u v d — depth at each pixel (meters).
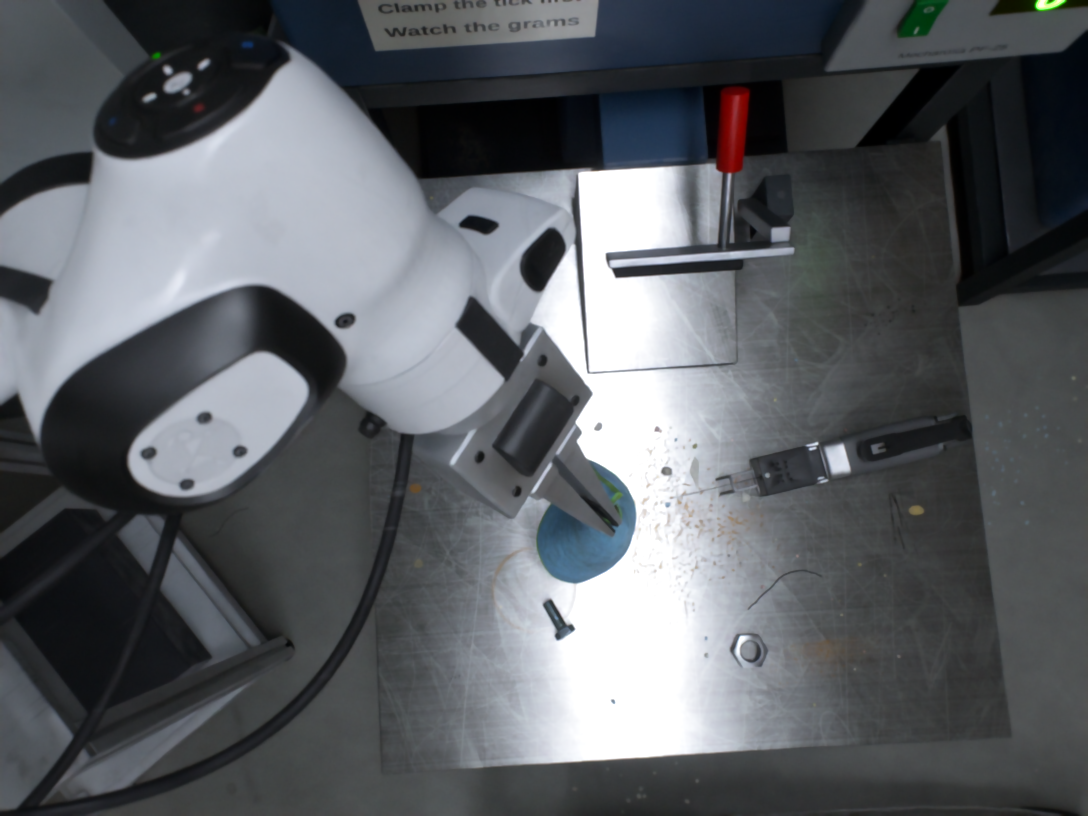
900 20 0.703
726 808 1.677
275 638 1.652
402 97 0.821
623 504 0.722
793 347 0.955
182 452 0.349
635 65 0.791
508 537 0.937
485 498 0.494
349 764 1.690
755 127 1.365
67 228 0.378
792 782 1.681
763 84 1.371
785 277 0.963
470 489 0.497
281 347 0.343
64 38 0.599
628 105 0.906
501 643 0.926
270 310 0.339
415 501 0.941
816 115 1.813
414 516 0.940
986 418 1.746
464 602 0.930
